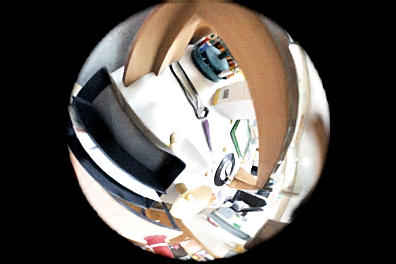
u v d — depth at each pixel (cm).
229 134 34.8
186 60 19.3
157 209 94.3
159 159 16.7
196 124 23.2
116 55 5.0
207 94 25.2
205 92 24.7
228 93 22.1
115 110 10.1
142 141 14.3
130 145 12.6
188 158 22.1
